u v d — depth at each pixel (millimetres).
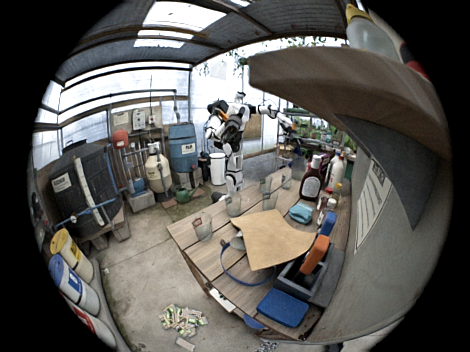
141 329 314
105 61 655
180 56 1601
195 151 2306
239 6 505
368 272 109
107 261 796
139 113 1622
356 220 340
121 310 383
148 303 596
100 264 705
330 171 791
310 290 204
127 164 1553
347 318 67
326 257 277
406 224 66
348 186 803
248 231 368
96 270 564
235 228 491
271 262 284
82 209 677
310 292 196
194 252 377
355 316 56
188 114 2541
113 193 1201
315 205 615
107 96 1090
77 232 603
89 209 720
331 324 87
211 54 1699
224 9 513
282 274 254
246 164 3943
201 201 2155
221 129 851
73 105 574
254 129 4379
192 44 1225
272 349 342
